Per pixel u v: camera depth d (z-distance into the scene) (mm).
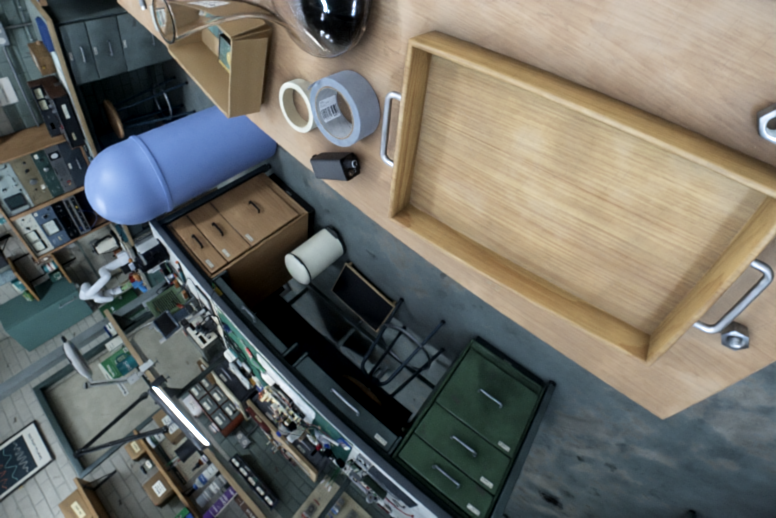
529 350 1828
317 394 1514
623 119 342
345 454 1540
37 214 2425
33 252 2508
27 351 2810
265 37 627
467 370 1775
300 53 633
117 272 3635
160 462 2483
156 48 2414
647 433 1610
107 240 3129
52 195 2470
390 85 548
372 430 1456
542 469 2269
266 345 1618
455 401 1636
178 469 2568
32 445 2347
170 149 1821
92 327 1908
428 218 588
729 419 1327
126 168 1644
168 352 3305
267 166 2510
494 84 447
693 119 346
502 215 515
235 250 1949
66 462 2353
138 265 1768
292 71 664
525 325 590
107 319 1971
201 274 1786
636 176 392
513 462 1492
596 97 375
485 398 1679
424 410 1585
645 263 423
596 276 468
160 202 1776
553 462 2159
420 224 574
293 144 753
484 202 524
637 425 1626
